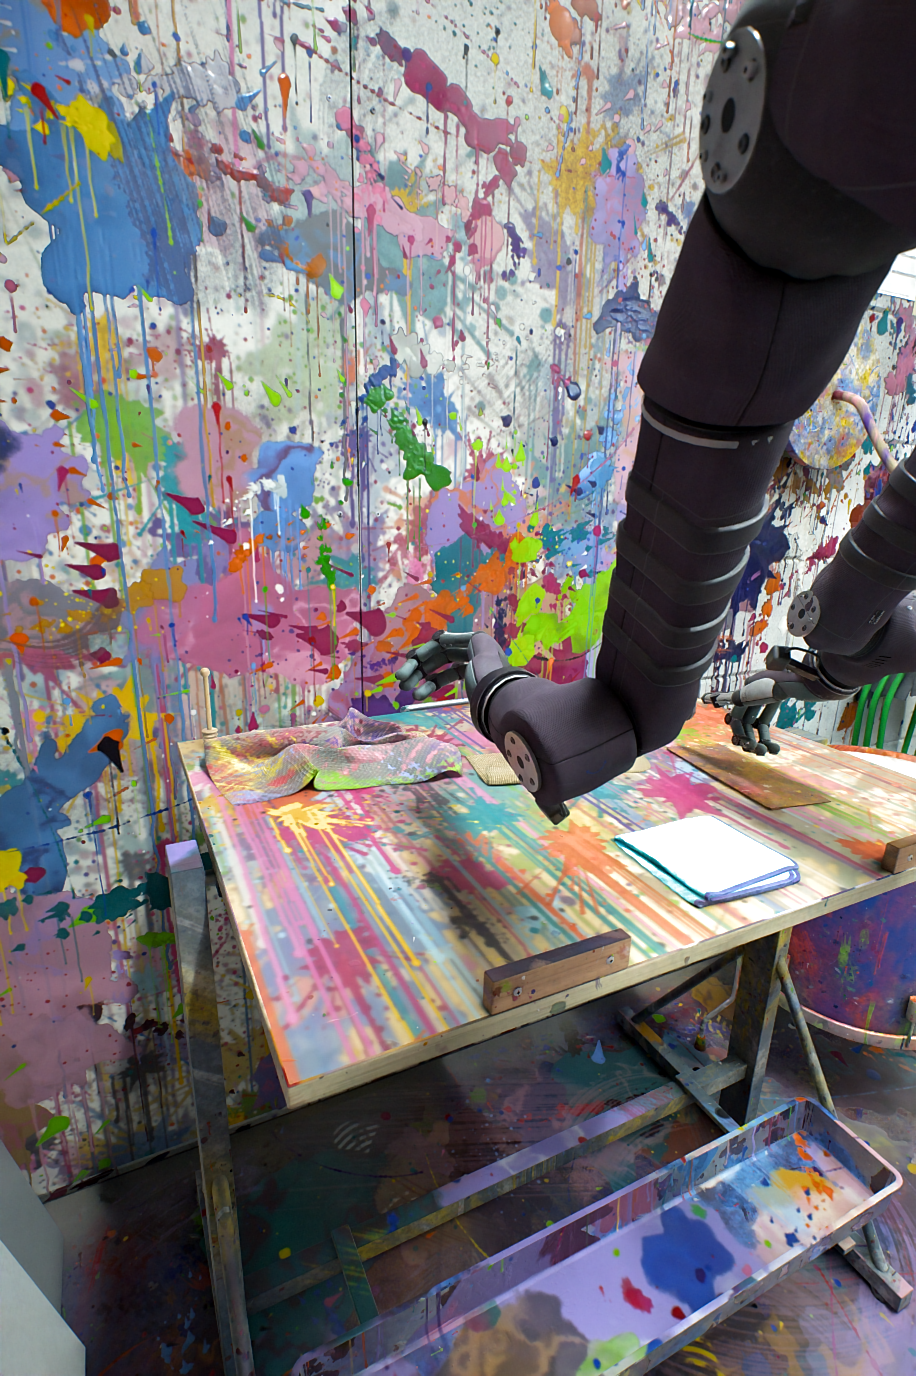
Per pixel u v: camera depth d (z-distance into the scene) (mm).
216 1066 729
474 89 974
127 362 882
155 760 1032
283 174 901
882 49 168
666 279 1191
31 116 779
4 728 933
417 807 785
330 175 925
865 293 275
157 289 875
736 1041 1243
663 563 398
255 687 1068
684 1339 800
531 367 1126
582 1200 1181
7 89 764
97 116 804
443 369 1063
